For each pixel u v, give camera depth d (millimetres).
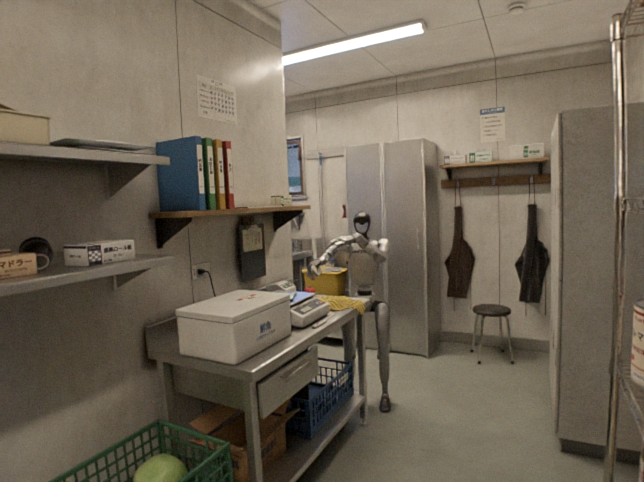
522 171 3429
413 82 3802
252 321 1564
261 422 1969
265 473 1747
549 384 2846
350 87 4111
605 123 1851
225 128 2145
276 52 2566
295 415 2190
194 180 1648
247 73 2307
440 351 3614
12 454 1228
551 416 2424
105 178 1533
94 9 1479
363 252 2600
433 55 3339
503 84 3433
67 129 1402
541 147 3167
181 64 1870
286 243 2673
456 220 3655
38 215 1317
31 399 1288
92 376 1483
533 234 3351
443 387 2912
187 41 1900
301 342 1716
